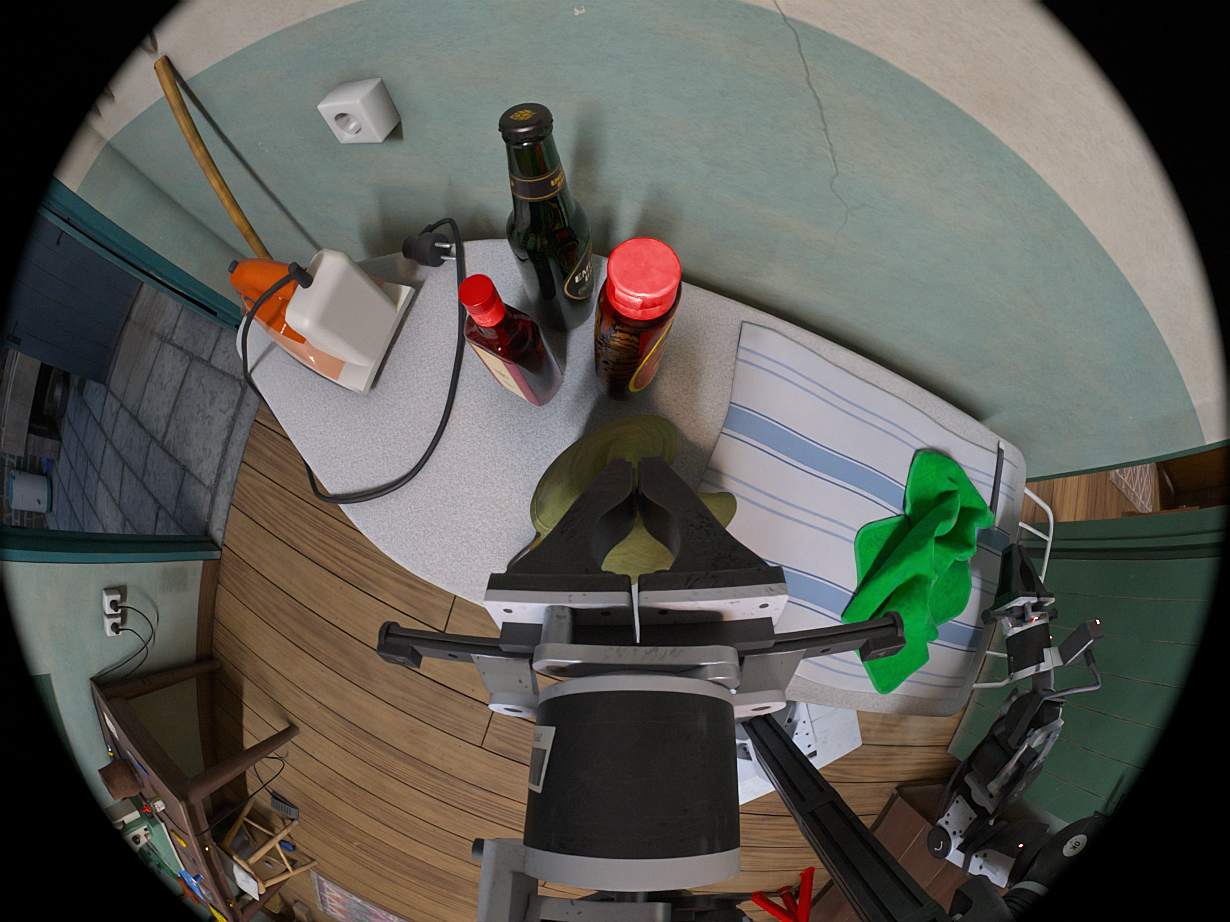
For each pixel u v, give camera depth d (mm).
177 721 844
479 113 329
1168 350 131
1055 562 945
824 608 361
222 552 1211
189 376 1320
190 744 889
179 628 952
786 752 553
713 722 89
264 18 148
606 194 420
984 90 120
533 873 62
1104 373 247
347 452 382
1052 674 222
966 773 262
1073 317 231
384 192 511
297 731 1105
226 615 1175
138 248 522
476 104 316
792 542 370
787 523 373
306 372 394
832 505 375
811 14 143
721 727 89
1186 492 1016
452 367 393
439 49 243
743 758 652
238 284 271
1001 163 164
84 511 1211
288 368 395
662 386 390
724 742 87
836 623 359
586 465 208
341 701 1146
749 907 998
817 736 709
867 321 456
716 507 273
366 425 385
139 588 751
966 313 341
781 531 372
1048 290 232
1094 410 307
